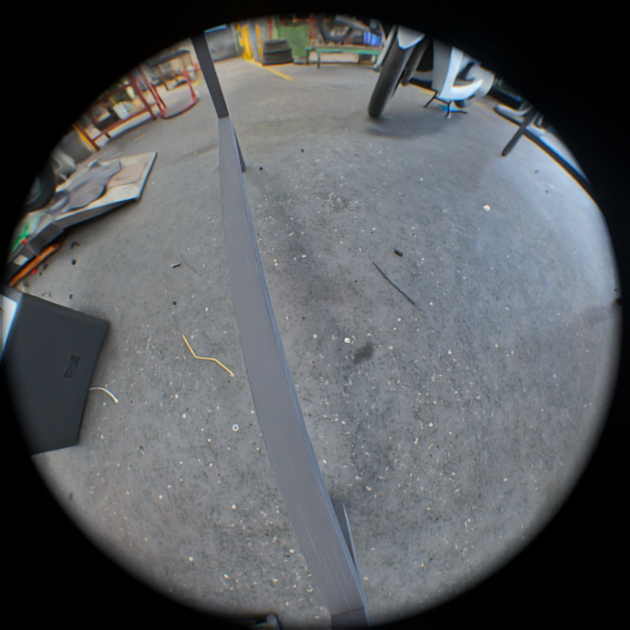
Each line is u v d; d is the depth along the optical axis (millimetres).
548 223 549
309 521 133
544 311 413
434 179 601
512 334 396
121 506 281
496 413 338
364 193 563
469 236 502
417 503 291
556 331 390
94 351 393
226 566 250
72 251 574
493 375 367
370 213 530
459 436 330
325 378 384
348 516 292
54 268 554
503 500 267
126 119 1014
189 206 580
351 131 741
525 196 605
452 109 940
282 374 178
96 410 360
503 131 950
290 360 398
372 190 569
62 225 508
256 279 212
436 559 239
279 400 170
